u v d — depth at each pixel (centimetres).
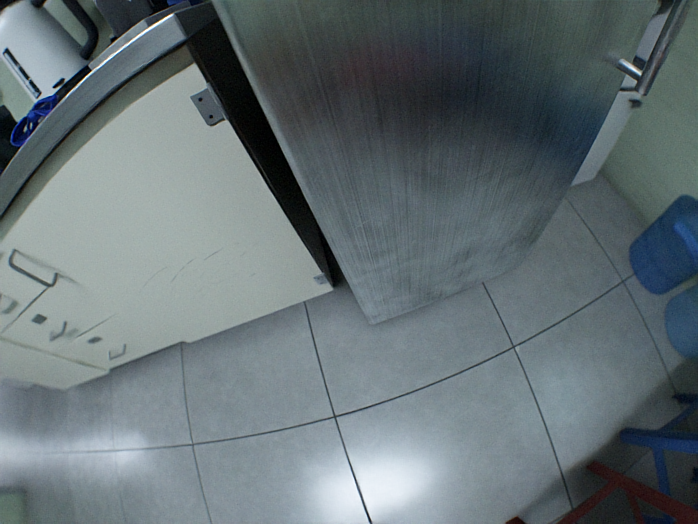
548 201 49.1
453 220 45.1
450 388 73.2
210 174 36.0
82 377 79.0
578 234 86.1
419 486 62.0
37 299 37.5
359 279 53.2
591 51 18.7
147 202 34.4
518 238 60.7
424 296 73.5
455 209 42.4
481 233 52.4
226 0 10.8
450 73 21.1
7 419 91.5
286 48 15.6
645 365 59.8
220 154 33.8
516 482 56.6
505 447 62.2
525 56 19.7
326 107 21.7
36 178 19.7
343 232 39.1
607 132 66.9
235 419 78.2
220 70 29.3
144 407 83.9
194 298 62.2
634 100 52.3
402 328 83.7
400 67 19.7
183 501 65.3
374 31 16.2
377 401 75.2
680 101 42.3
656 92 49.8
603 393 60.9
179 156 30.9
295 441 72.9
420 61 19.5
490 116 26.9
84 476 69.9
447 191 37.8
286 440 73.4
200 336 81.5
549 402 64.7
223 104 29.0
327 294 92.9
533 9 14.8
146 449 75.5
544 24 16.2
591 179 94.0
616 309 70.9
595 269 78.8
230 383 84.1
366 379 78.6
